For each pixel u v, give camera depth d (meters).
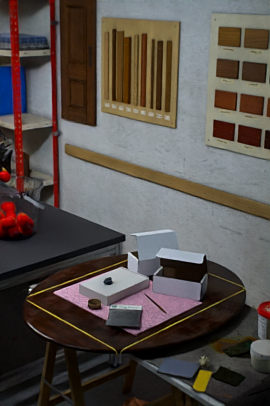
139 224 3.935
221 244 3.441
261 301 3.303
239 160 3.236
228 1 3.100
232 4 3.086
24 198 3.039
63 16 4.081
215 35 3.188
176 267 2.577
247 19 3.023
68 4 4.013
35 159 4.704
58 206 4.551
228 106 3.200
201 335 2.231
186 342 2.193
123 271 2.623
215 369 2.099
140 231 3.941
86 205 4.324
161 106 3.573
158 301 2.458
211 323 2.309
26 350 3.636
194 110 3.406
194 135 3.441
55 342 2.172
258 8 2.977
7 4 4.596
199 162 3.450
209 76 3.268
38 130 4.600
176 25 3.372
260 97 3.041
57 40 4.219
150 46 3.549
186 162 3.525
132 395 3.244
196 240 3.581
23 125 4.204
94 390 3.280
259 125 3.087
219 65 3.194
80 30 3.984
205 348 2.223
